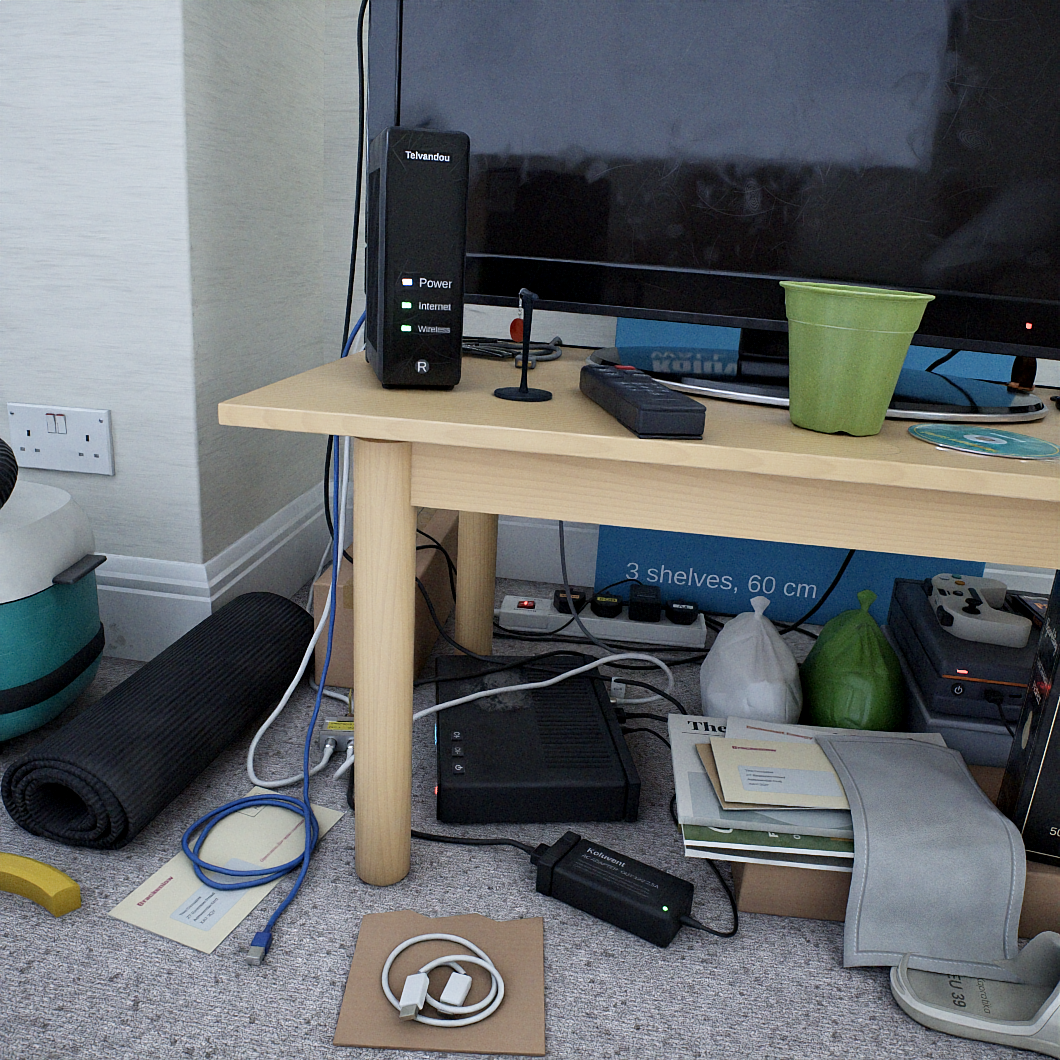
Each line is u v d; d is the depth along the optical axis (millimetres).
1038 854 811
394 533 740
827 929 823
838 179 878
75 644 1018
